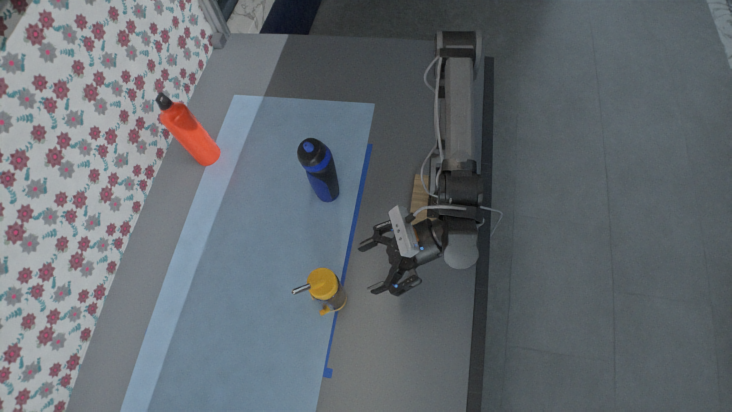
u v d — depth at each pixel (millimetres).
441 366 837
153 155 1098
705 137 1914
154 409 840
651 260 1670
